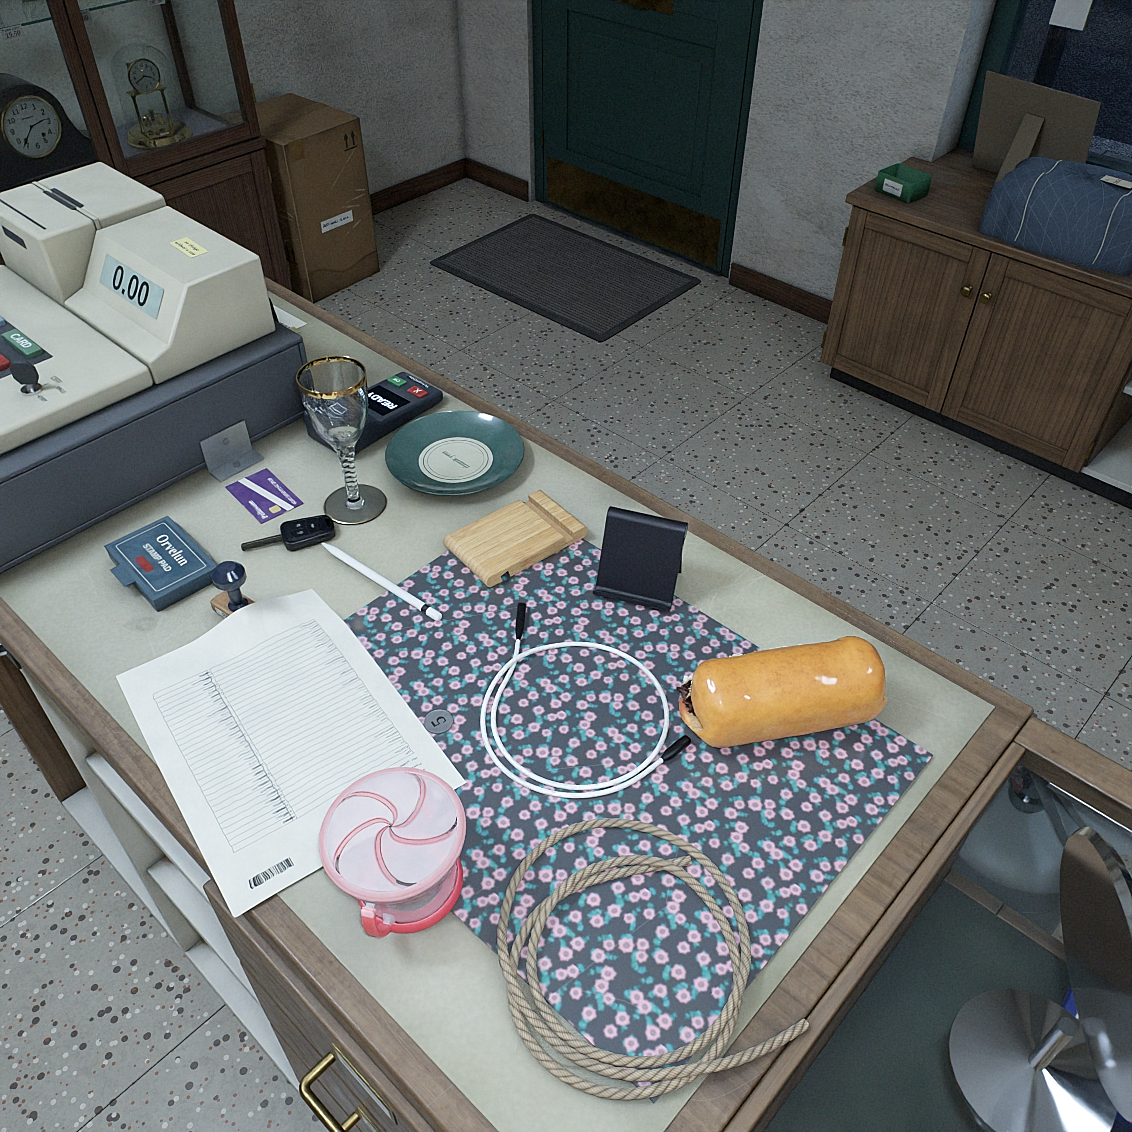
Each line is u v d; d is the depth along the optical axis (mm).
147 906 1652
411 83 3631
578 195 3705
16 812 1896
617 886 786
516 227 3696
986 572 2374
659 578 997
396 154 3733
